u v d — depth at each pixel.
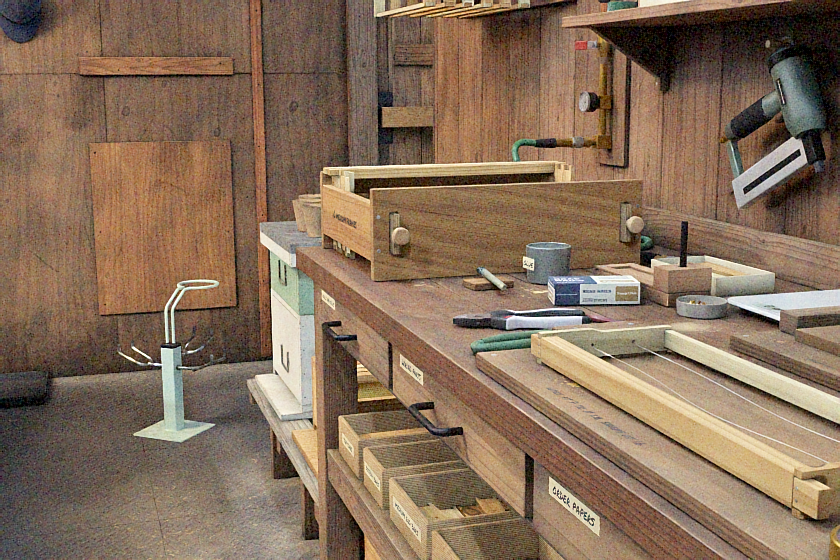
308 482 2.408
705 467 0.847
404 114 4.609
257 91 4.441
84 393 4.174
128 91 4.296
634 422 0.960
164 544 2.799
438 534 1.543
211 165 4.434
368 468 1.885
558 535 1.041
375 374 1.672
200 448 3.536
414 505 1.650
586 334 1.167
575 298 1.549
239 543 2.803
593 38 2.392
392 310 1.526
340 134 4.585
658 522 0.810
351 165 4.572
